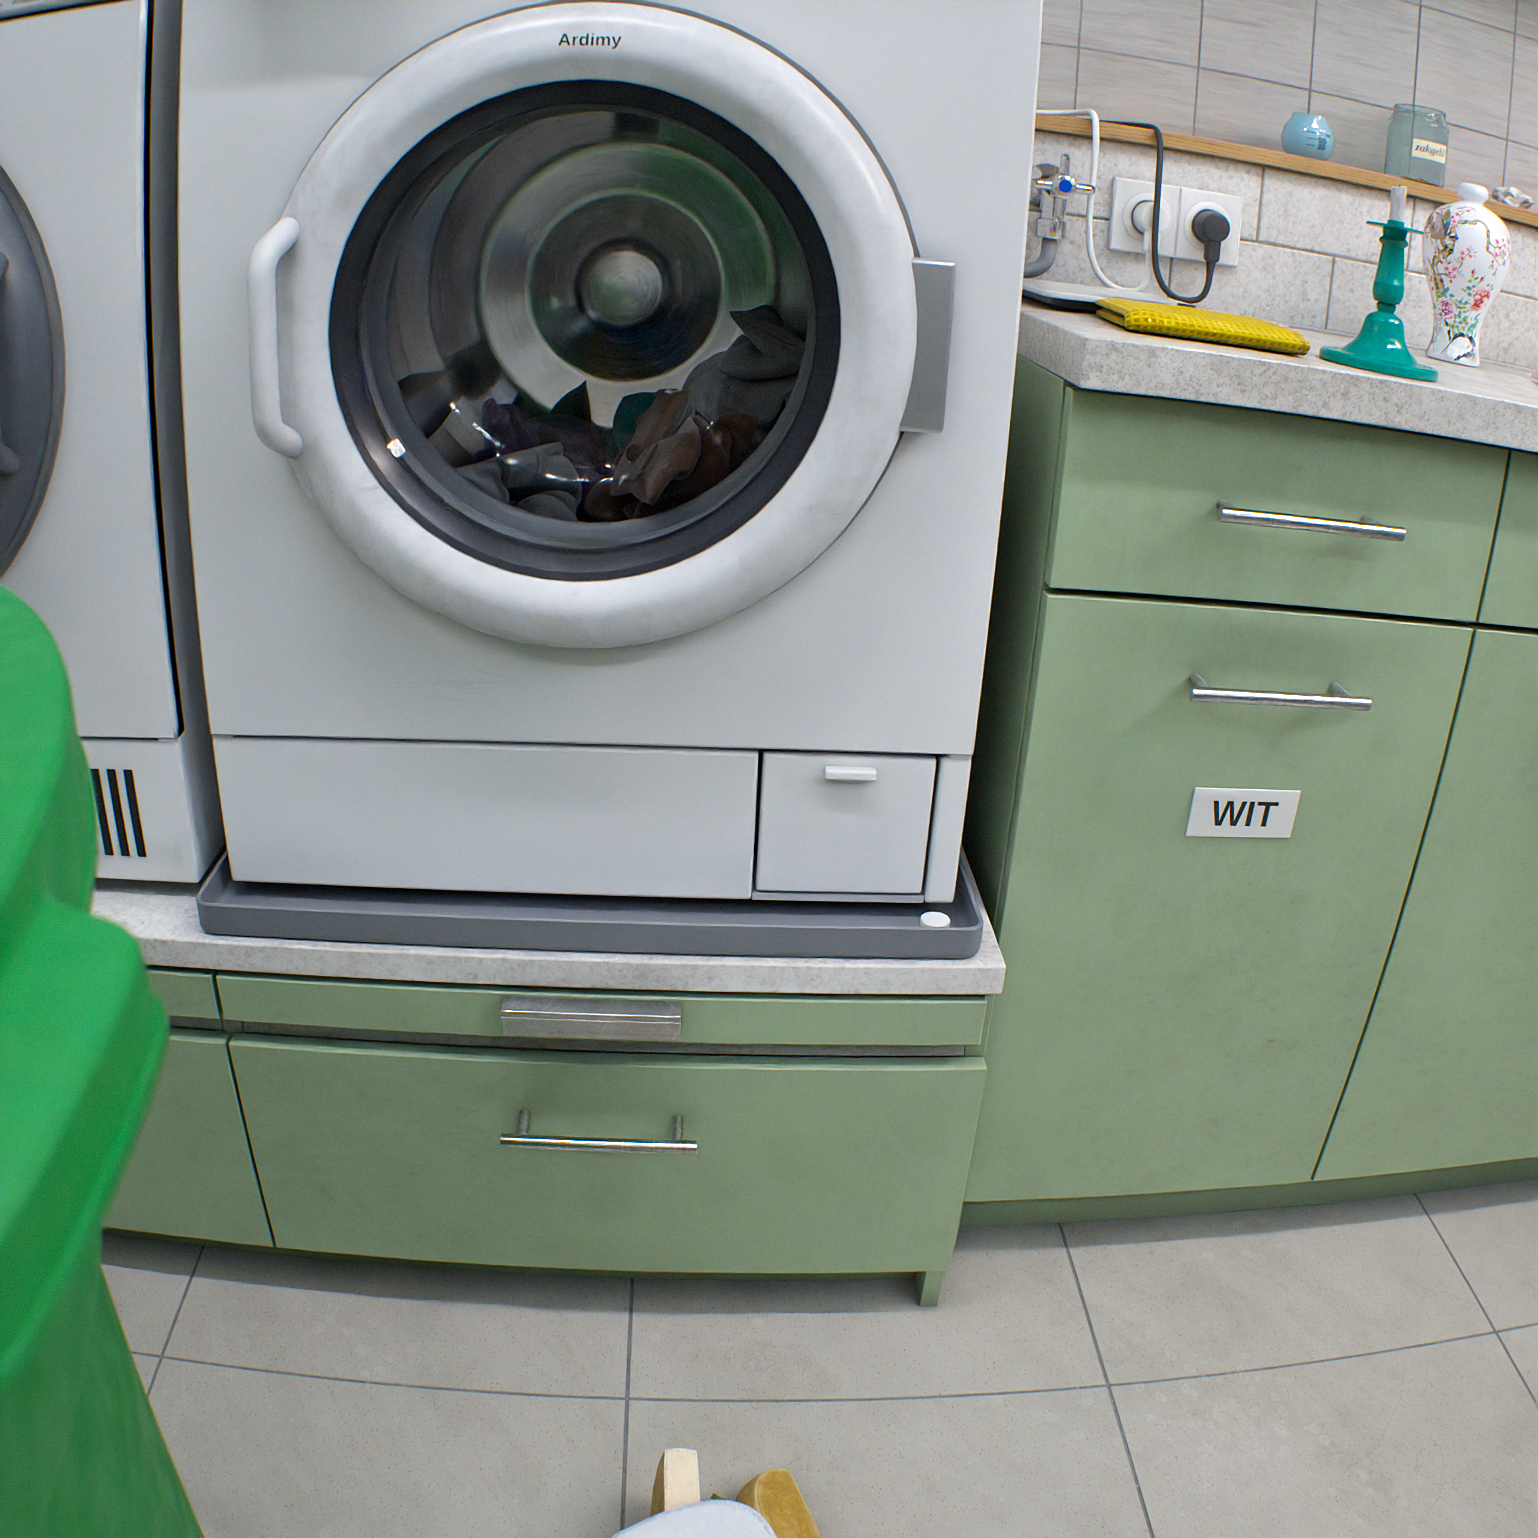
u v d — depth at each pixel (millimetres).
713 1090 1059
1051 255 1273
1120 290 1251
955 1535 969
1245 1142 1222
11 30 719
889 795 1021
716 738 991
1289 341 923
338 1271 1199
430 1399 1068
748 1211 1120
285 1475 965
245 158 784
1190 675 1004
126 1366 376
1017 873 1073
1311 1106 1209
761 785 1015
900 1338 1179
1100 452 925
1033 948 1105
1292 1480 1008
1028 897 1083
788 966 1011
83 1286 280
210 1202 1098
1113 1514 986
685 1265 1147
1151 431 919
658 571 892
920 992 1028
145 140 779
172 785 985
